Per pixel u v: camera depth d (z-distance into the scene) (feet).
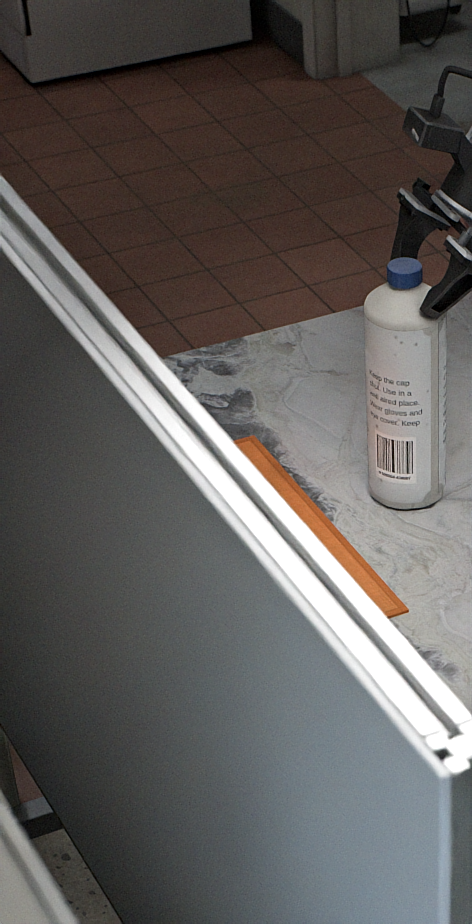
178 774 4.503
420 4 16.021
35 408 4.516
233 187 14.466
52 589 4.968
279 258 13.737
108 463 4.152
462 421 7.444
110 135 15.011
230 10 15.907
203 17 15.833
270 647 3.628
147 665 4.422
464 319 7.981
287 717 3.677
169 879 4.913
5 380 4.666
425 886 3.328
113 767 5.040
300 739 3.653
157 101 15.436
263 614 3.600
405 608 6.594
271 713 3.753
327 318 7.974
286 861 3.988
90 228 13.988
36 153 14.774
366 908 3.641
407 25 16.512
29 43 15.299
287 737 3.716
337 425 7.415
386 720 3.230
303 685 3.536
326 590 3.492
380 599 6.628
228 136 15.042
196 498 3.716
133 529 4.155
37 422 4.543
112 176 14.548
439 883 3.265
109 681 4.776
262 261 13.703
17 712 5.874
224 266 13.645
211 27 15.911
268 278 13.538
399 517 6.993
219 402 7.517
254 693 3.805
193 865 4.659
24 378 4.510
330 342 7.842
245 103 15.444
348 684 3.331
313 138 15.044
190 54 16.047
